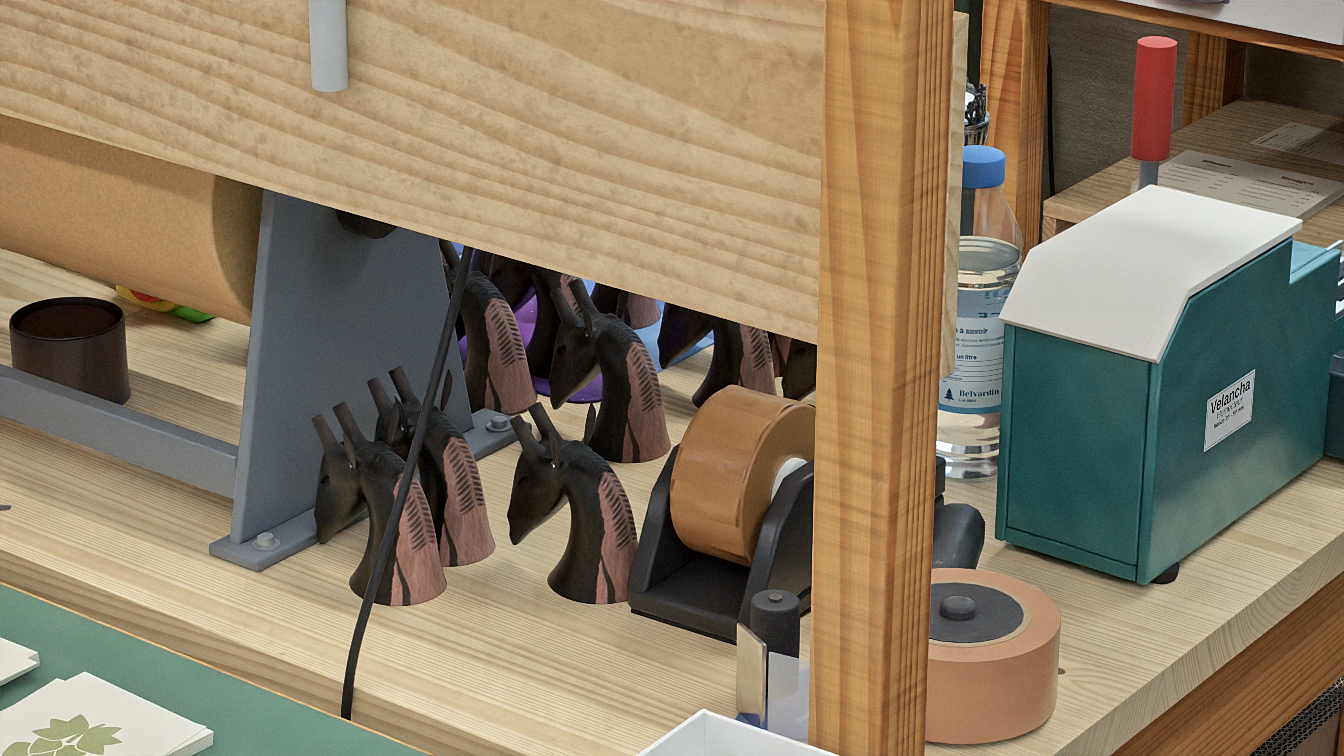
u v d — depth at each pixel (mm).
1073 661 1850
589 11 1622
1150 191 2020
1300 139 4046
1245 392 1965
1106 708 1799
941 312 1545
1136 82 2039
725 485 1851
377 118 1736
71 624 1887
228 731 1772
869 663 1586
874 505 1553
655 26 1599
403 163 1734
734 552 1868
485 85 1680
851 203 1504
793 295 1600
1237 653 1920
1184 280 1881
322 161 1771
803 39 1546
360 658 1850
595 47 1627
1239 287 1923
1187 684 1873
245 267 1963
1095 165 4462
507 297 2233
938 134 1502
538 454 1913
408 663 1845
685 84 1599
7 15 1893
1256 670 2037
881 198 1492
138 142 1858
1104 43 4391
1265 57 4249
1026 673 1748
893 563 1566
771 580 1853
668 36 1596
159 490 2056
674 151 1617
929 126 1494
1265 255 1943
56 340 2135
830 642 1597
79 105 1879
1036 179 3815
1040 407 1926
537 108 1664
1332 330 2050
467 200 1714
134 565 1958
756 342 2153
